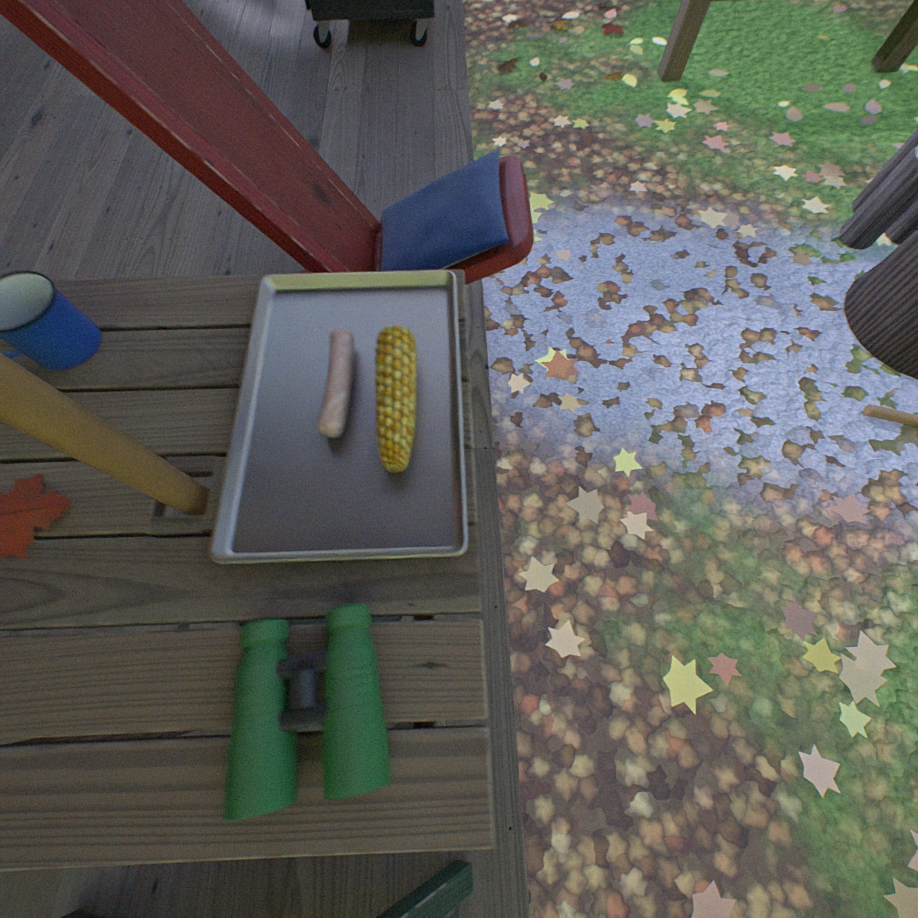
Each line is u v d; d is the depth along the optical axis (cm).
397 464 48.0
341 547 47.1
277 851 37.2
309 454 51.4
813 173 160.3
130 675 42.6
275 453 51.5
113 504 49.3
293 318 59.4
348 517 48.4
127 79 60.5
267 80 184.9
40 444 52.3
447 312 59.6
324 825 37.9
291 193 83.6
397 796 38.6
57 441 33.8
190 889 82.9
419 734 40.4
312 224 86.7
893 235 145.6
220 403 54.4
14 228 151.5
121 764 39.7
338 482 50.0
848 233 144.5
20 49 194.1
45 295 55.3
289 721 37.2
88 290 61.6
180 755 40.0
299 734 40.7
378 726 37.3
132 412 54.0
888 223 136.7
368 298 60.6
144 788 39.0
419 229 92.3
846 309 134.2
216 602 45.1
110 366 56.6
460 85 182.9
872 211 136.7
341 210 96.3
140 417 53.7
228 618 44.6
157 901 82.3
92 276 142.8
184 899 82.3
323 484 50.0
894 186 129.9
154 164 164.3
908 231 142.3
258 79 185.4
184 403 54.4
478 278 90.8
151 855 37.2
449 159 164.7
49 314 50.9
